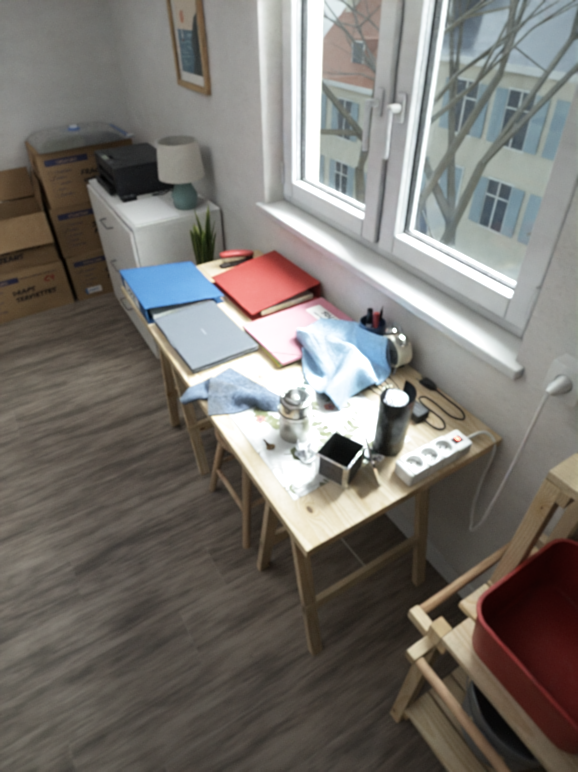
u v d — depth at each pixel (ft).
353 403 4.369
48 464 6.980
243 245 7.309
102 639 5.118
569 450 3.557
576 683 2.942
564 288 3.152
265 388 4.510
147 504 6.455
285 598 5.473
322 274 5.680
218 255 7.927
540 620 3.252
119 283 9.177
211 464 6.980
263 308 5.392
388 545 5.976
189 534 6.108
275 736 4.443
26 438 7.374
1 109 8.811
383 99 4.186
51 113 9.278
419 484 3.680
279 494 3.619
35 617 5.289
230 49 5.661
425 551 5.340
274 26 5.096
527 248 3.512
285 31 4.991
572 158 3.003
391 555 4.984
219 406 4.310
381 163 4.499
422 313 4.291
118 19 8.573
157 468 6.925
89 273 10.247
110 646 5.064
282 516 3.474
